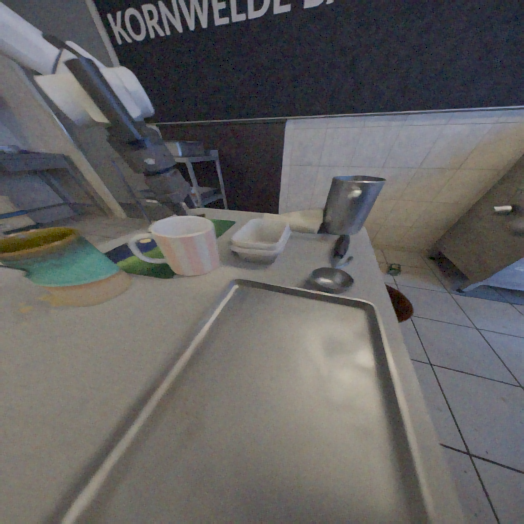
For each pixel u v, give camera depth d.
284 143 1.179
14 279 0.166
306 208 1.489
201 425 0.127
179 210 0.399
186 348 0.171
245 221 0.491
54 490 0.104
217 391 0.145
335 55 0.833
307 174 1.284
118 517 0.095
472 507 0.441
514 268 0.844
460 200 1.140
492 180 1.024
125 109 0.244
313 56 0.854
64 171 1.988
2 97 1.512
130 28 0.960
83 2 0.951
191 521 0.094
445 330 0.871
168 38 0.948
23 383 0.152
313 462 0.112
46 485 0.106
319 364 0.163
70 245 0.183
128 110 0.262
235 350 0.174
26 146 1.864
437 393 0.647
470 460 0.508
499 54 0.715
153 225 0.233
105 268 0.221
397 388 0.134
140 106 0.269
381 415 0.132
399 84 0.844
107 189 2.009
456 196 1.130
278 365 0.162
